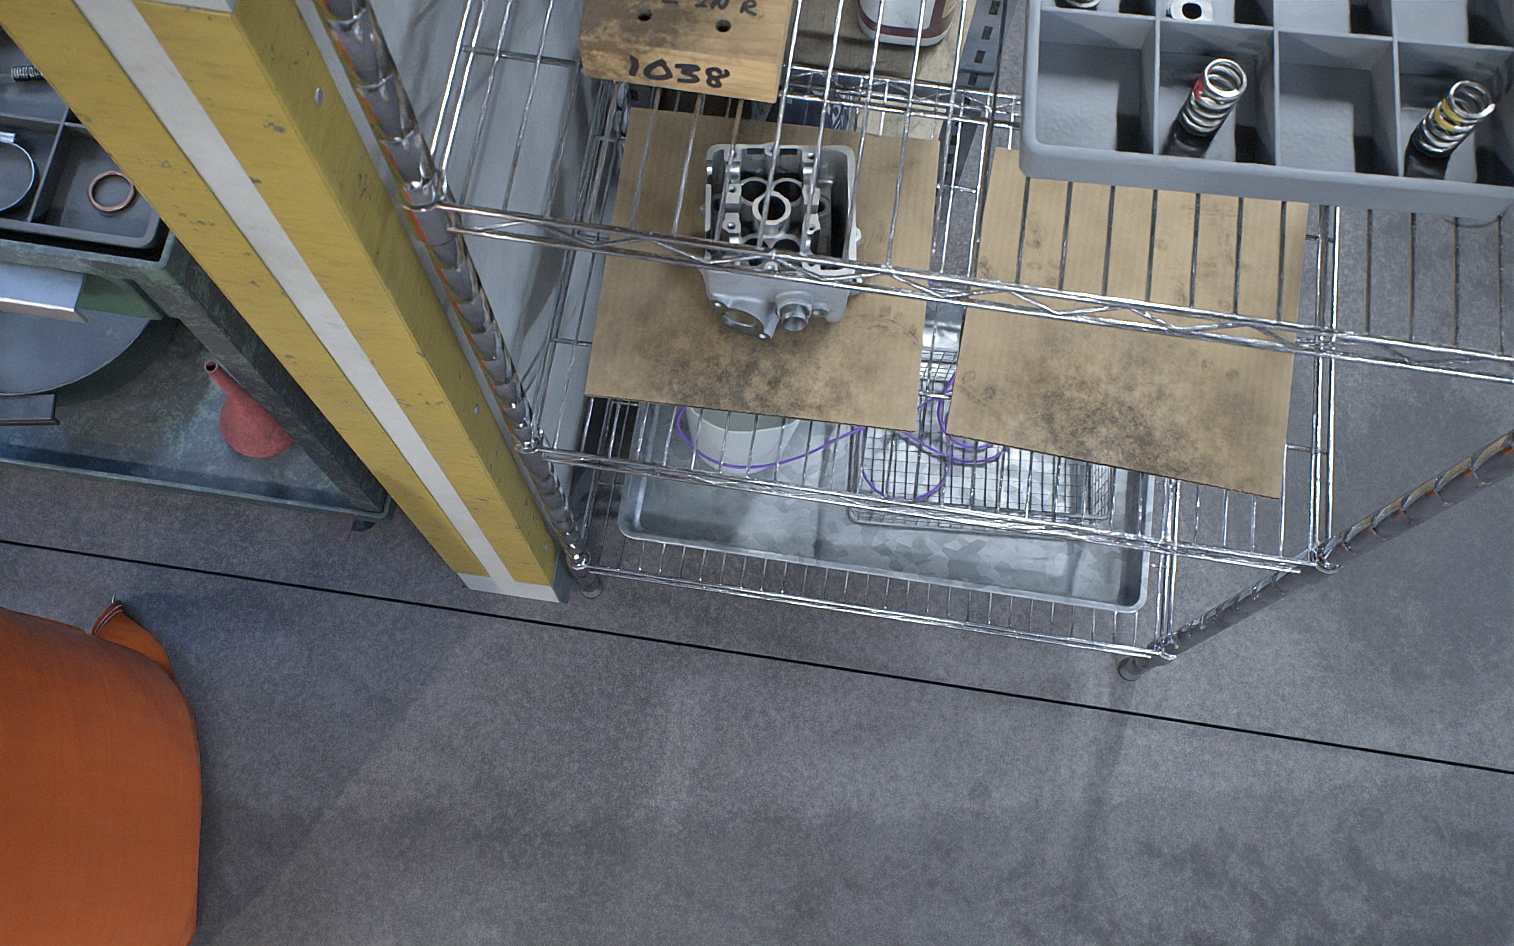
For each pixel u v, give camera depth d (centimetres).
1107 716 172.7
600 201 161.0
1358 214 194.0
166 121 69.6
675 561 178.0
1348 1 81.7
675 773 170.0
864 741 171.4
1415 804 169.9
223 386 155.9
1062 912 165.6
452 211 77.7
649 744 171.0
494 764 170.1
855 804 169.1
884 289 79.3
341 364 100.9
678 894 165.8
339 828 167.6
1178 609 176.9
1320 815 169.4
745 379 120.9
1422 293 190.5
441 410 107.0
